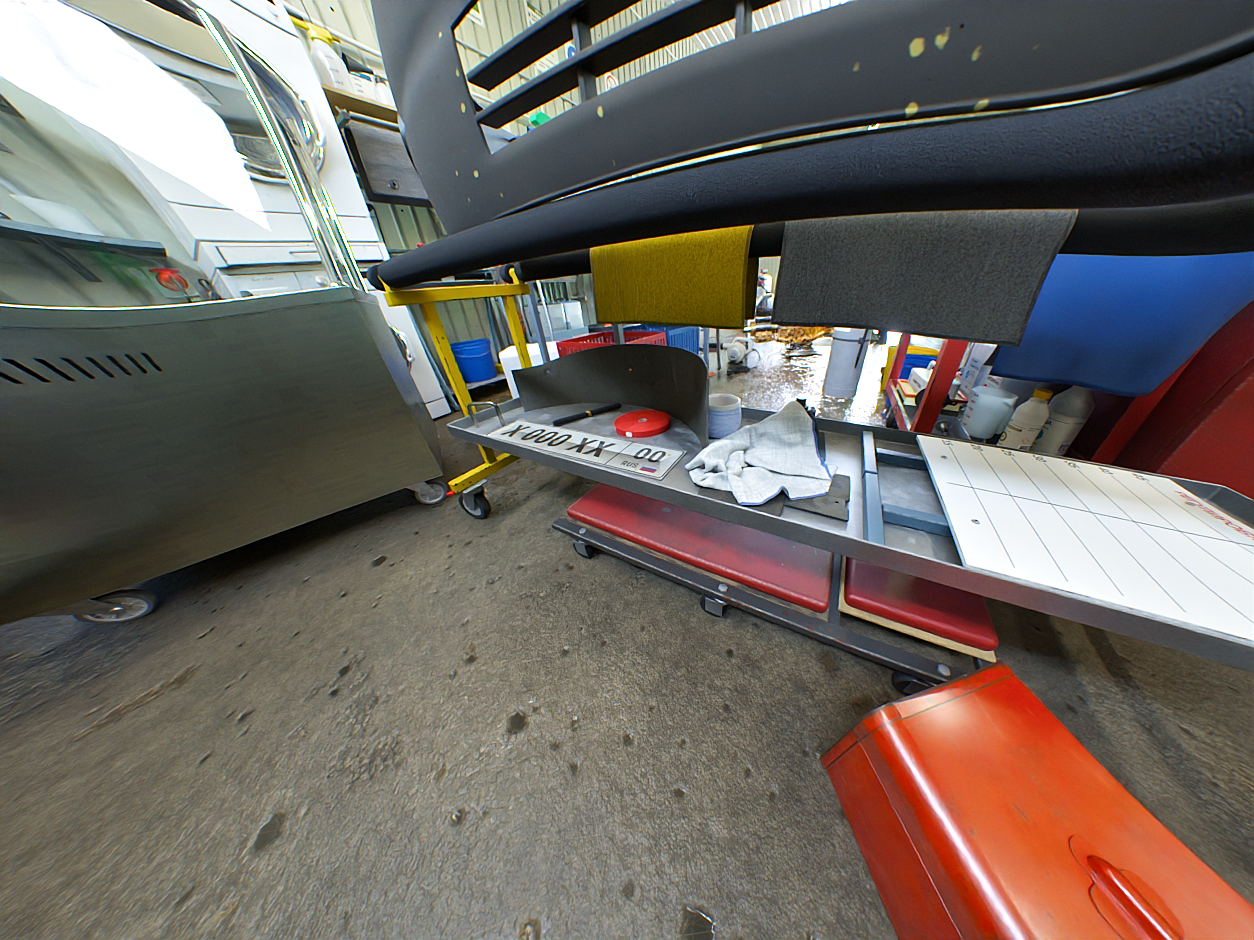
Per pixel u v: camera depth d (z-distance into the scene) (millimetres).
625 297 663
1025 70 130
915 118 162
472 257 397
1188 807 306
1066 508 358
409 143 382
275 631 570
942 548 353
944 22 130
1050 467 444
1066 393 694
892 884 257
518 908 282
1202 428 445
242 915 272
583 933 268
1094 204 151
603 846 329
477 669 518
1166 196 135
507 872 306
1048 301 459
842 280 464
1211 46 112
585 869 311
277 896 281
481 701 473
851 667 499
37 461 432
